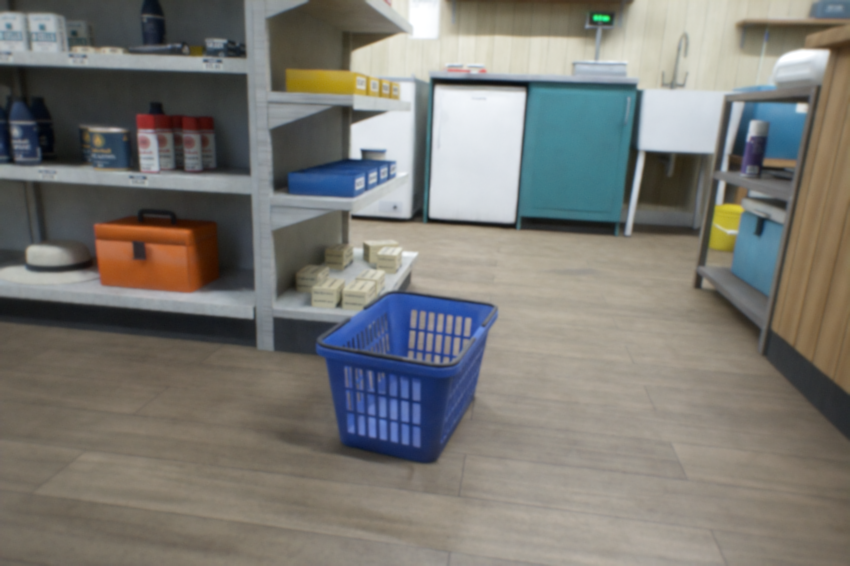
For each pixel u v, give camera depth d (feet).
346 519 3.474
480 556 3.228
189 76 6.562
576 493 3.803
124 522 3.379
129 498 3.583
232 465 3.947
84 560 3.093
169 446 4.135
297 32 6.030
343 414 4.121
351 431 4.394
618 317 7.219
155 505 3.529
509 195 12.278
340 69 7.539
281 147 5.852
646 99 11.405
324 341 4.062
